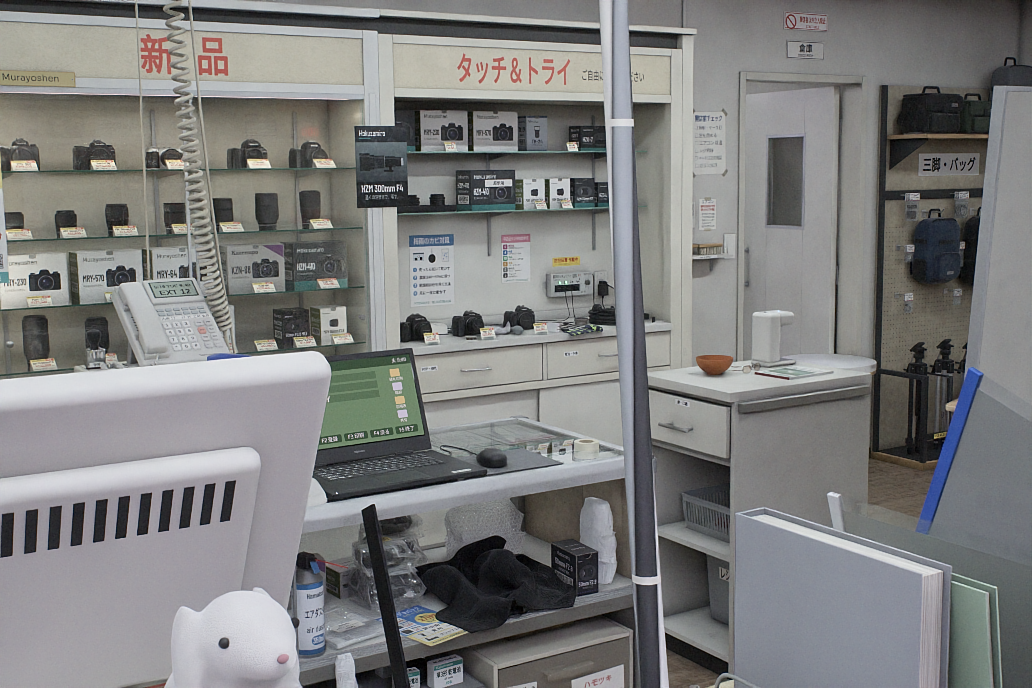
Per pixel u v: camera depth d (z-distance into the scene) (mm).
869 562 957
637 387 898
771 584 1052
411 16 4626
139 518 821
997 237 2955
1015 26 7160
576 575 2923
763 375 4046
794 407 3896
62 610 833
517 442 3149
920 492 6162
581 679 2944
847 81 6491
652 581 896
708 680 3934
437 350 4842
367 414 2902
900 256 6834
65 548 805
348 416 2876
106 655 876
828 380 3963
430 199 5126
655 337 5424
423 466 2797
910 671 932
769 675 1064
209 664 772
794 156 7248
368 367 2933
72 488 784
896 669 943
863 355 6786
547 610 2848
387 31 4643
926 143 6848
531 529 3423
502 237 5461
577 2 5574
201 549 864
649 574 896
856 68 6529
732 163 6150
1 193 3960
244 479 847
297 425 871
